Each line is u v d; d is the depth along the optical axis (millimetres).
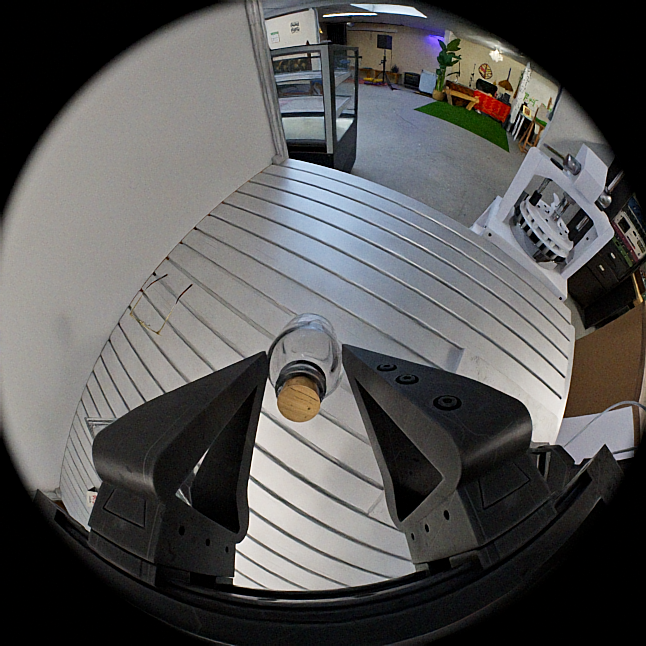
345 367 98
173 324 445
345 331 417
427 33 1747
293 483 324
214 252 509
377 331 426
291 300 446
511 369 364
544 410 304
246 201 573
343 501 317
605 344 522
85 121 107
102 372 410
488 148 2175
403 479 54
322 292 448
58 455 277
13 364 138
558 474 125
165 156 340
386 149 1945
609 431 249
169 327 443
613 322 525
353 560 256
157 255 493
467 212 1544
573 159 226
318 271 466
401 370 60
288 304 443
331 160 1047
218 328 434
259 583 235
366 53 3422
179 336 438
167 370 407
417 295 435
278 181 599
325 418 364
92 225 275
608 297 791
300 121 1247
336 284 453
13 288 120
